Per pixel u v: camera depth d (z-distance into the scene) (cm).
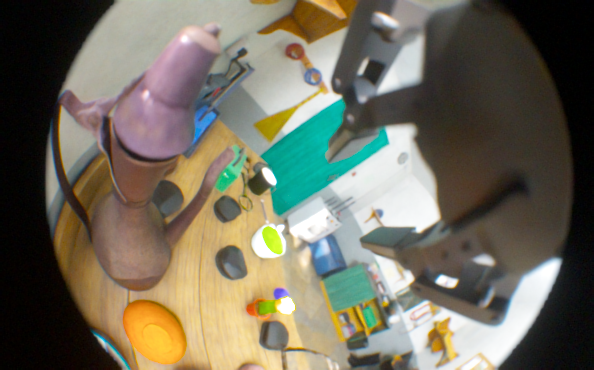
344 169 208.1
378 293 160.1
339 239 284.3
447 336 41.9
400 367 43.2
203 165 41.6
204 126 35.5
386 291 179.1
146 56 6.3
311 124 152.9
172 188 23.8
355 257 245.8
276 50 94.4
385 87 138.5
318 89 129.2
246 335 18.7
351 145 8.0
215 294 21.5
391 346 105.8
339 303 168.8
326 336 123.9
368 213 281.4
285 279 155.8
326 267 220.2
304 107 138.8
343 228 293.3
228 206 38.7
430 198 219.8
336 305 168.7
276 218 229.0
